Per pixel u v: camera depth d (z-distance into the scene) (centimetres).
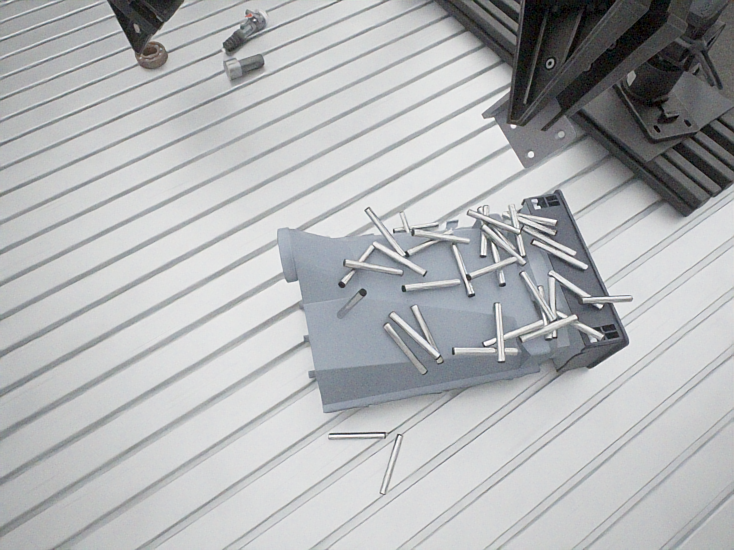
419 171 71.5
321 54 83.2
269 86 79.8
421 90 79.0
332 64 82.1
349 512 51.0
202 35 85.9
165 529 50.5
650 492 51.9
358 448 53.9
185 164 73.3
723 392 56.2
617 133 68.4
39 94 79.6
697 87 72.3
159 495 51.9
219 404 56.2
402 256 50.0
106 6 89.8
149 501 51.6
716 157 67.7
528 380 57.1
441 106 77.4
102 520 51.9
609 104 70.9
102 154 73.6
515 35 79.9
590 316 50.2
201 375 57.8
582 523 50.3
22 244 67.6
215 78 80.8
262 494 51.8
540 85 30.3
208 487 52.2
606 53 29.7
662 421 54.8
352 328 47.6
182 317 61.3
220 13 88.5
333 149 74.7
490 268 50.6
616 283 62.8
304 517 50.8
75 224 67.8
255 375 59.0
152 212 68.6
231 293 62.7
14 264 65.0
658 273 63.4
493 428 54.7
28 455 53.9
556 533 49.9
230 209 68.7
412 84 79.7
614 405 55.7
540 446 54.9
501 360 46.5
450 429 54.7
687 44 58.1
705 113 69.9
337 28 86.3
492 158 74.0
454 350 48.0
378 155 74.0
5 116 77.4
